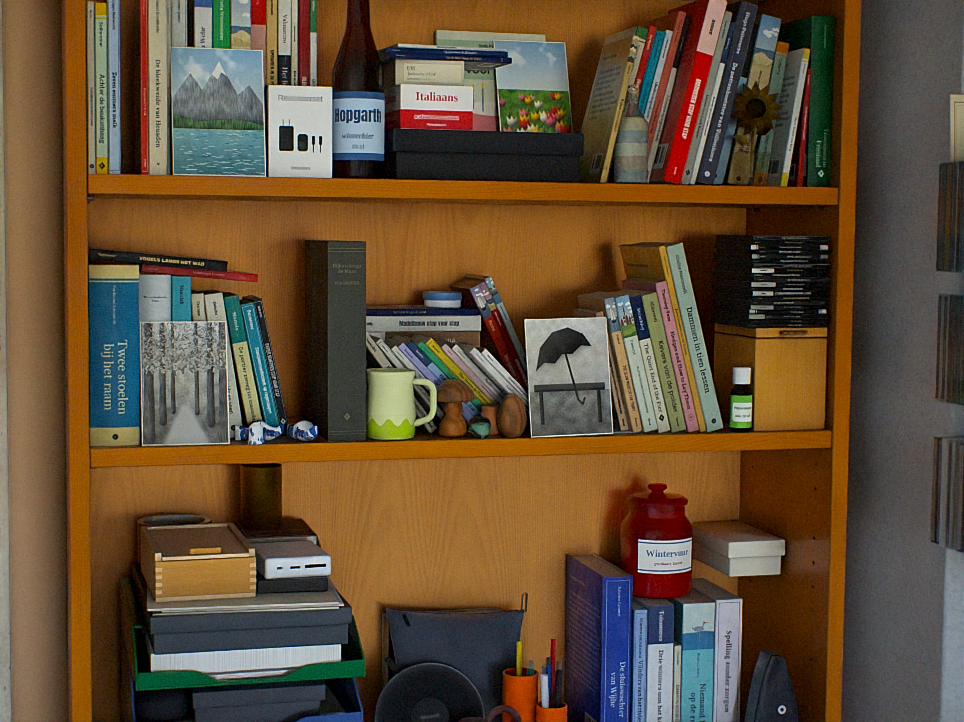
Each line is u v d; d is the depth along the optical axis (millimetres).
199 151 1828
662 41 2010
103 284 1821
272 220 2119
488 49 1929
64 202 1968
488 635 2157
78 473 1808
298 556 1877
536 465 2239
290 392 2143
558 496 2251
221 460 1851
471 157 1914
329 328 1883
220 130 1837
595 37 2213
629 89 1968
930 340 1966
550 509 2250
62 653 2107
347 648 1932
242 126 1844
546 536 2251
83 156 1782
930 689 1974
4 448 2051
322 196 1857
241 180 1832
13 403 2067
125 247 2074
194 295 1881
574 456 2253
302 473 2156
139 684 1775
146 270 1859
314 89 1855
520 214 2205
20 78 2038
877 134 2085
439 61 1912
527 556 2247
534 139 1928
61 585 2100
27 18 2035
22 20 2033
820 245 2034
